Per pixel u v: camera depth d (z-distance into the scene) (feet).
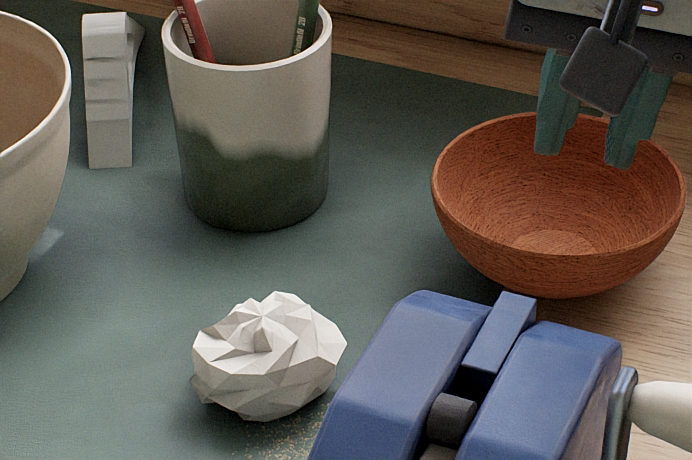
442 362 1.636
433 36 3.112
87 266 2.523
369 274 2.497
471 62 3.028
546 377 1.614
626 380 1.533
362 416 1.578
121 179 2.722
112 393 2.278
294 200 2.572
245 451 2.178
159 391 2.281
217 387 2.165
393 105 2.903
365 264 2.518
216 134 2.472
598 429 1.699
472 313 1.718
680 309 2.415
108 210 2.648
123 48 2.729
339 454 1.562
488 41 3.074
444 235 2.578
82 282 2.490
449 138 2.811
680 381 2.281
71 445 2.190
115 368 2.322
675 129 2.829
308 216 2.626
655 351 2.337
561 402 1.583
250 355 2.175
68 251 2.557
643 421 1.520
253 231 2.587
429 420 1.568
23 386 2.291
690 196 2.659
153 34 3.135
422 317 1.696
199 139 2.498
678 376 2.290
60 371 2.318
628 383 1.531
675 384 1.525
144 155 2.781
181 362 2.332
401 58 3.043
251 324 2.189
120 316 2.420
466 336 1.671
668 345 2.347
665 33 1.964
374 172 2.728
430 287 2.468
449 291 2.460
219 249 2.556
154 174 2.733
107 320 2.413
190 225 2.610
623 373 1.542
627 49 1.705
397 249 2.549
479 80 2.974
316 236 2.580
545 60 2.193
